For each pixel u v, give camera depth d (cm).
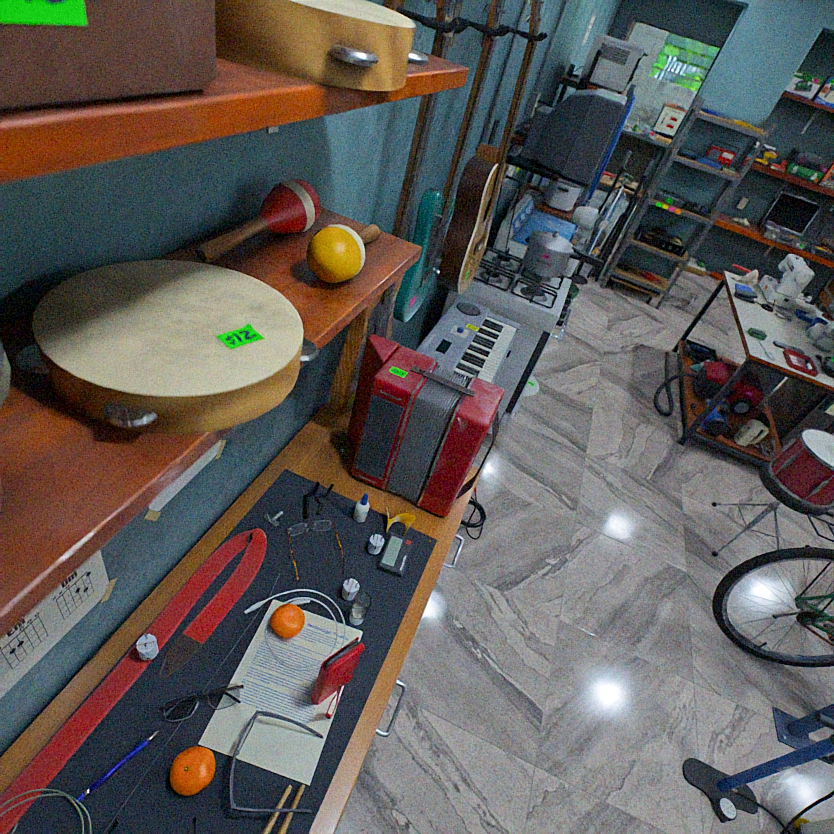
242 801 85.1
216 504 120.7
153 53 26.3
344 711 98.8
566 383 361.0
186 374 46.1
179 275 57.7
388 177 134.4
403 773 163.1
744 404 353.0
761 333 307.1
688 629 230.8
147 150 28.3
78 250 57.2
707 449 342.4
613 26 538.1
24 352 46.3
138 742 87.6
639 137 747.9
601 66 319.0
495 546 239.1
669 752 188.3
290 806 86.2
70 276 57.7
